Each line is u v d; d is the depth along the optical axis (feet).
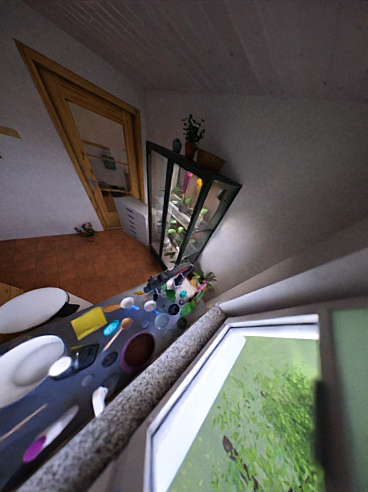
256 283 2.394
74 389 1.683
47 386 1.630
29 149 3.760
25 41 2.674
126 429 1.377
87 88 3.510
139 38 1.949
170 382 1.765
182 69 2.220
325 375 0.626
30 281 4.371
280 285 1.589
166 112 3.745
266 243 2.772
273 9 0.972
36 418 1.450
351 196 1.642
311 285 1.316
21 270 4.523
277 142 2.024
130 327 2.414
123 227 7.654
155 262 7.042
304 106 1.679
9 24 2.486
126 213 6.376
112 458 1.234
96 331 2.200
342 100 1.440
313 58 1.168
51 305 2.598
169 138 4.059
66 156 4.305
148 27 1.670
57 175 4.539
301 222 2.151
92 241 6.585
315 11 0.887
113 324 2.215
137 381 1.666
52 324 2.075
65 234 6.351
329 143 1.628
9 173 3.890
